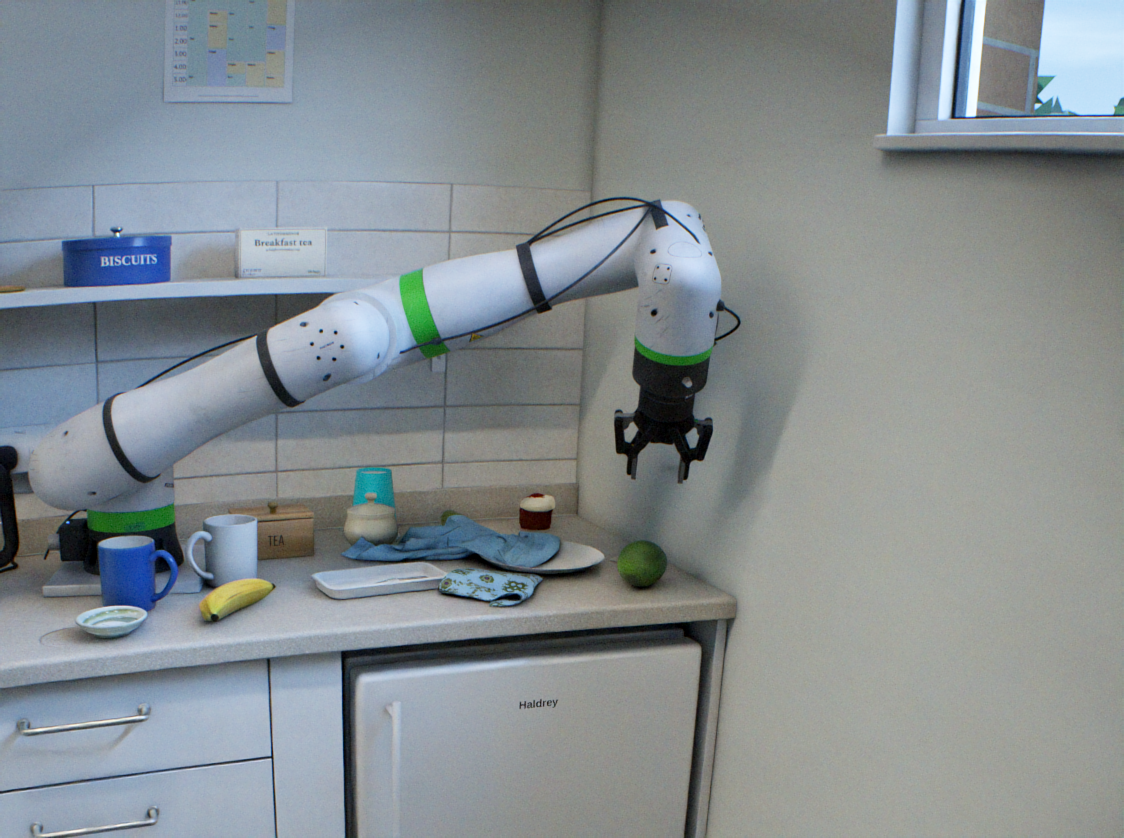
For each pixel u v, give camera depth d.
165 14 1.719
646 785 1.993
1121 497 1.185
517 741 1.868
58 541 1.838
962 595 1.434
